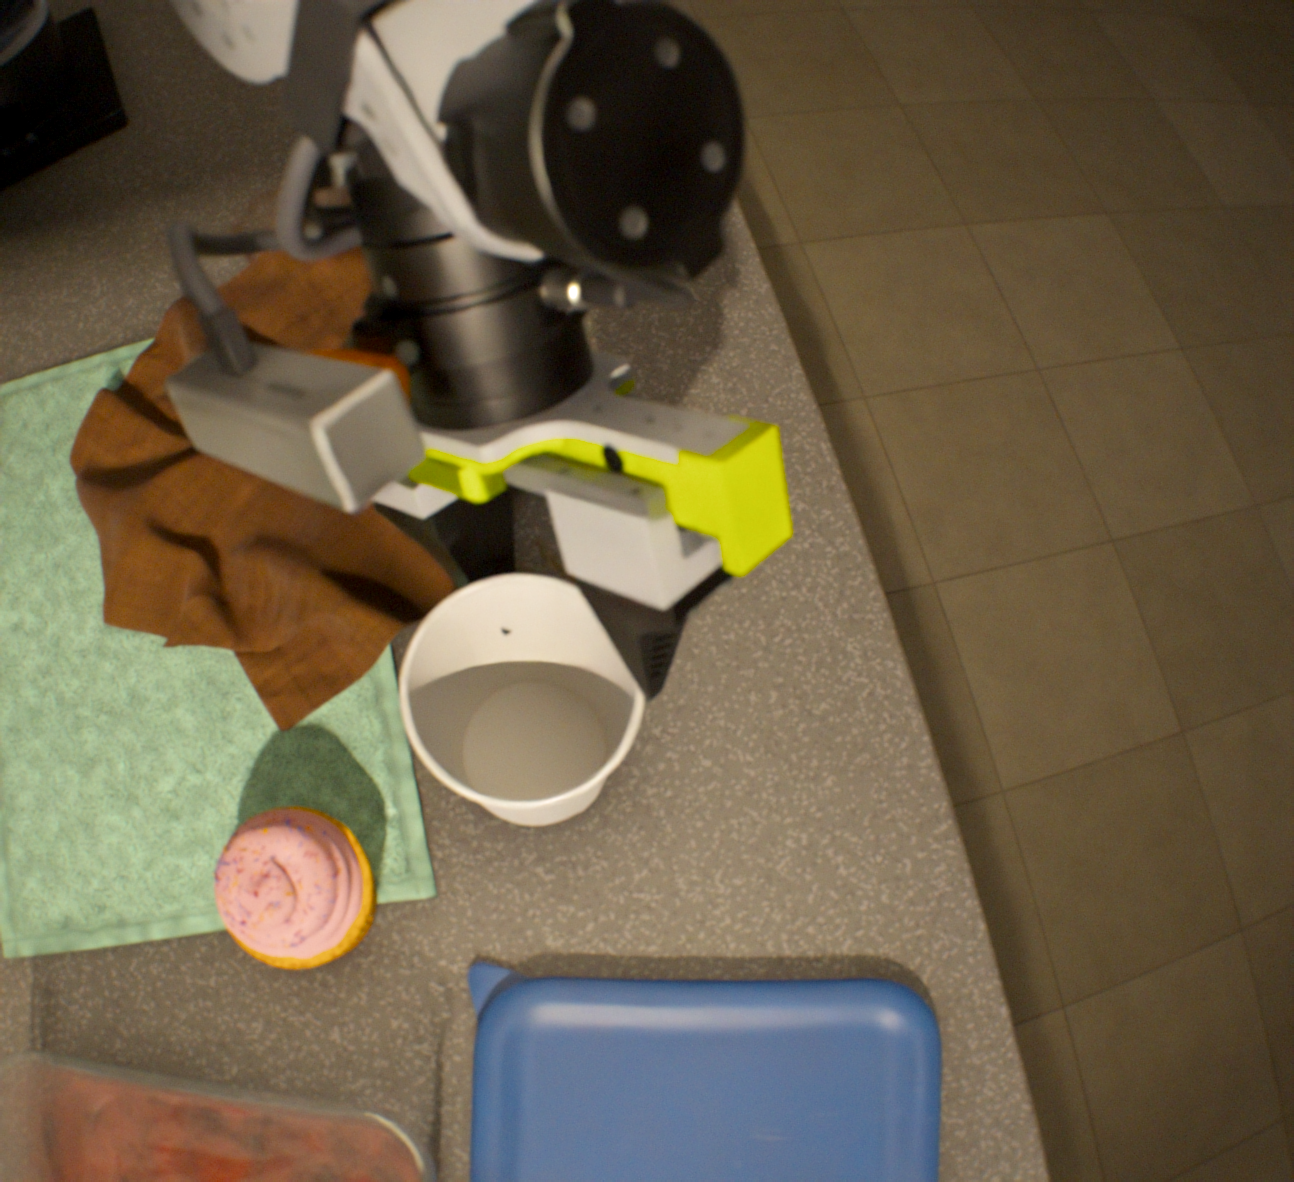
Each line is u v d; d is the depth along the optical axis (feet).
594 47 0.680
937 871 1.411
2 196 1.836
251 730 1.442
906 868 1.412
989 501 5.001
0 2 1.566
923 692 4.638
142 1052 1.275
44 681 1.454
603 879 1.398
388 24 0.703
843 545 1.588
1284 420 5.282
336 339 1.677
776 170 5.746
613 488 0.935
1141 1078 3.989
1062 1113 3.941
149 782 1.407
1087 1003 4.124
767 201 5.652
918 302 5.429
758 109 5.938
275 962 1.227
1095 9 6.617
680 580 0.969
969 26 6.392
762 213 5.616
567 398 1.013
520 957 1.355
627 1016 1.298
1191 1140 3.867
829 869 1.410
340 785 1.419
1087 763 4.530
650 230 0.765
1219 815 4.441
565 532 1.007
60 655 1.470
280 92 1.930
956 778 4.496
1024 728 4.586
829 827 1.431
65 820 1.378
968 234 5.632
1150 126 6.130
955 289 5.475
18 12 1.666
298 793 1.412
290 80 0.730
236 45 0.781
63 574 1.519
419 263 0.909
